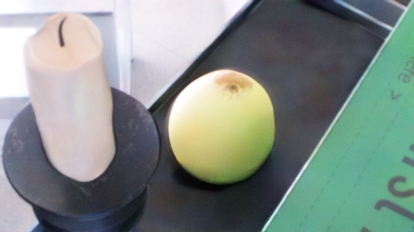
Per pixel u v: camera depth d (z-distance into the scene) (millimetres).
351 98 403
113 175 342
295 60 671
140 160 345
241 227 594
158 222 597
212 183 590
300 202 374
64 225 360
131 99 362
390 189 377
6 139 352
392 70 412
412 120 396
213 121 546
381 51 418
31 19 1626
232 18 679
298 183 379
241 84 552
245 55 674
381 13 703
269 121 562
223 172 568
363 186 378
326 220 369
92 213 333
